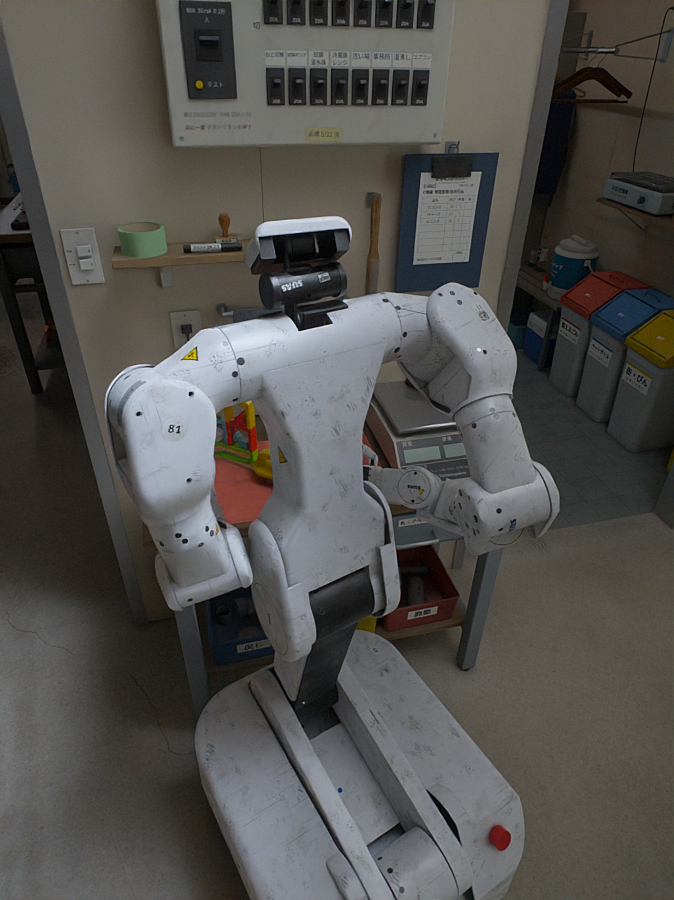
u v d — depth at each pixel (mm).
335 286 775
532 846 1406
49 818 1437
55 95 1109
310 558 901
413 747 1221
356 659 1395
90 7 1051
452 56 1239
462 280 1505
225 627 1698
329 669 1170
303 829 1087
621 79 2989
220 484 1344
